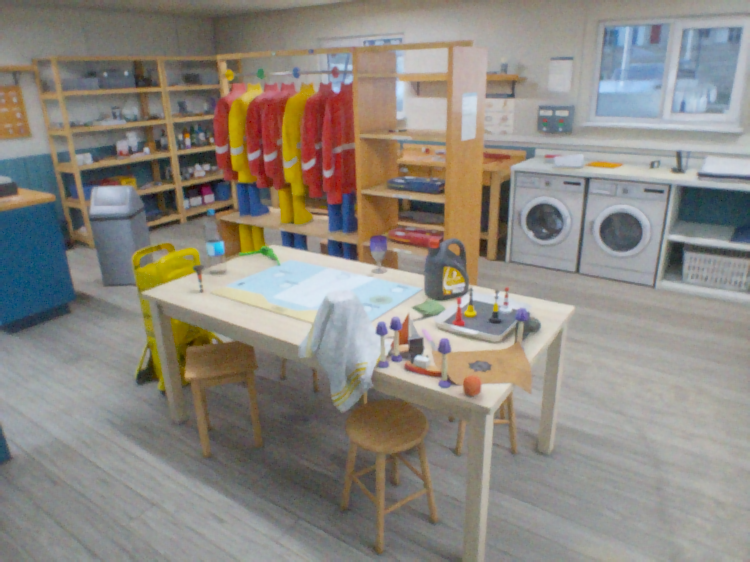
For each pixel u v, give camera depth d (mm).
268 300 2471
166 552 2075
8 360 3543
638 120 4733
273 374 3315
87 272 5152
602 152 4942
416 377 1831
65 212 5973
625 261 4544
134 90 5937
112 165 6368
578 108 4945
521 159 5261
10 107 5357
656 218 4307
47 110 5669
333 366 1988
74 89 5470
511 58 5145
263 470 2506
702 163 4492
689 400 2950
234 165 4595
